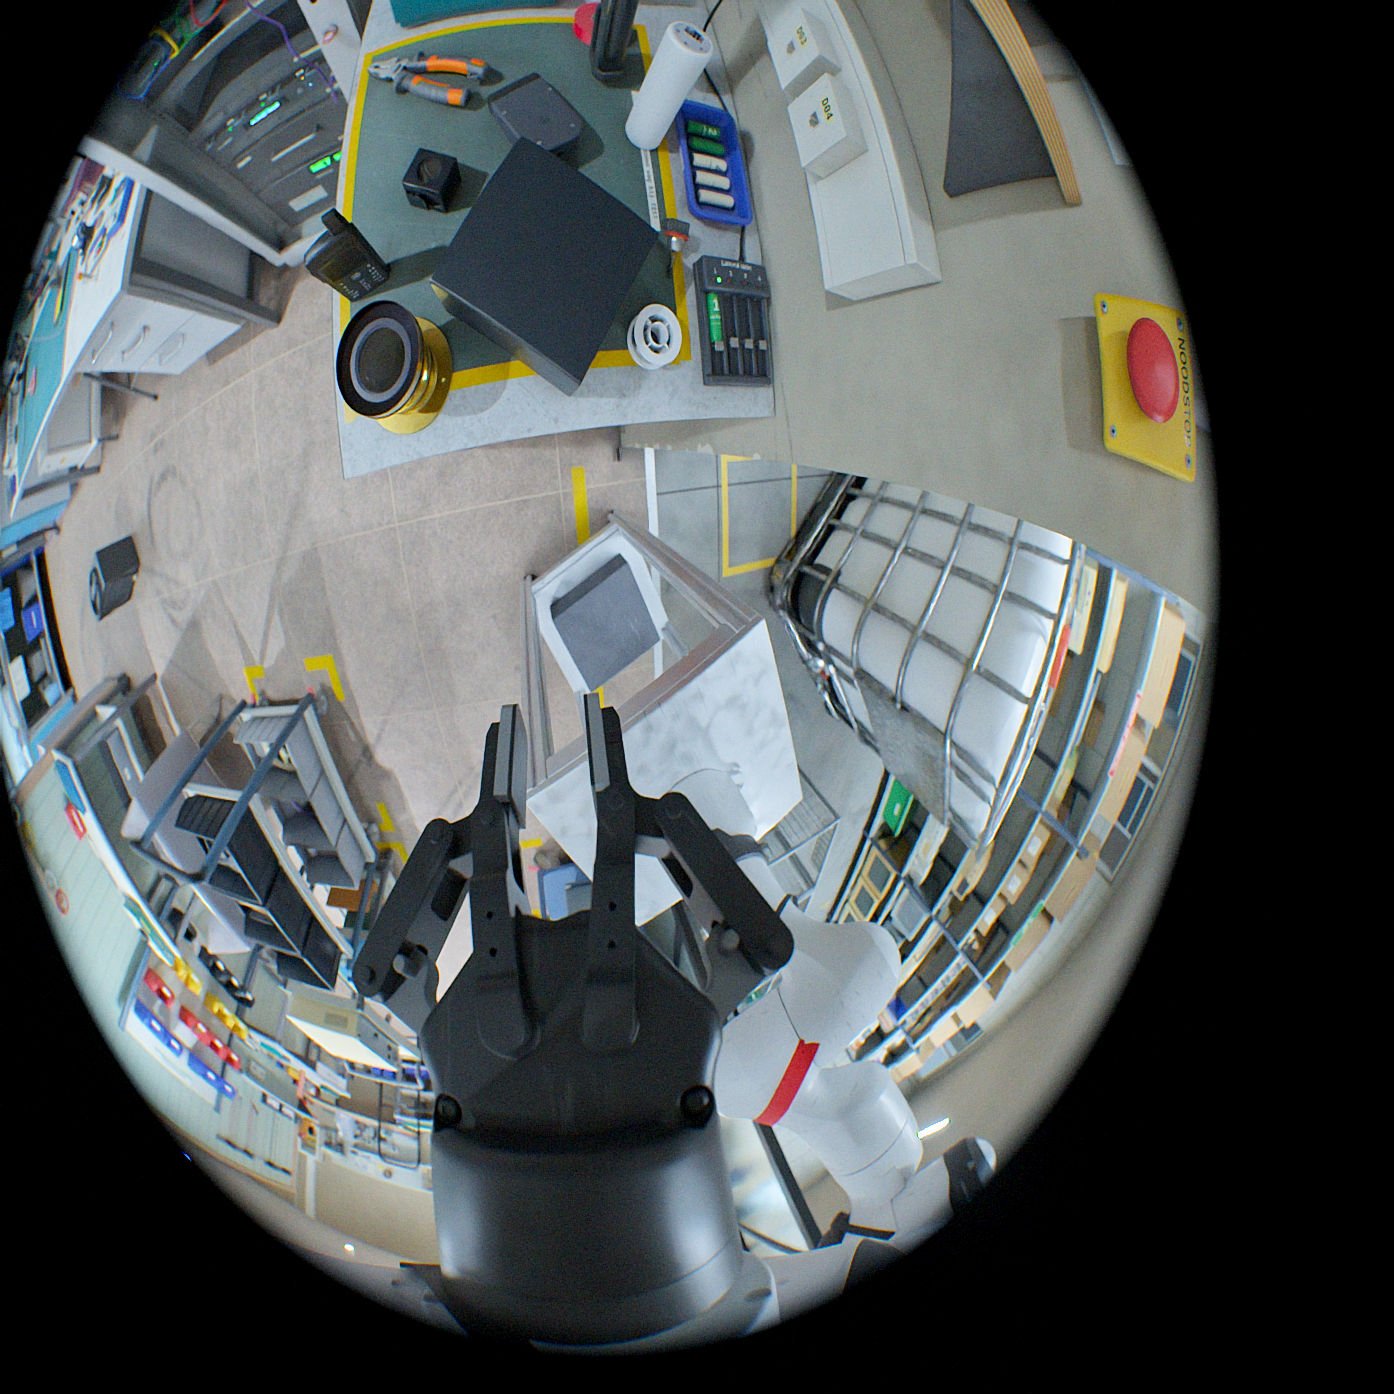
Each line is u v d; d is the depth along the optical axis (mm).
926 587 860
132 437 647
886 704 915
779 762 559
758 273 365
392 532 1145
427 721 1318
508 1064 52
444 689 1306
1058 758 845
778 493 1438
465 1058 52
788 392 413
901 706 846
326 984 664
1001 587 592
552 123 274
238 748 1123
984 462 171
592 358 301
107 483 593
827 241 237
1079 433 77
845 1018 177
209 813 522
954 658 672
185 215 281
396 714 1283
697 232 369
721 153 335
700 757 508
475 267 261
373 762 1303
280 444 966
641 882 553
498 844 99
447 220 309
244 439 911
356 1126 1194
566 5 243
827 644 1223
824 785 2017
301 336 904
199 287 415
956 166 92
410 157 275
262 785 922
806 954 249
